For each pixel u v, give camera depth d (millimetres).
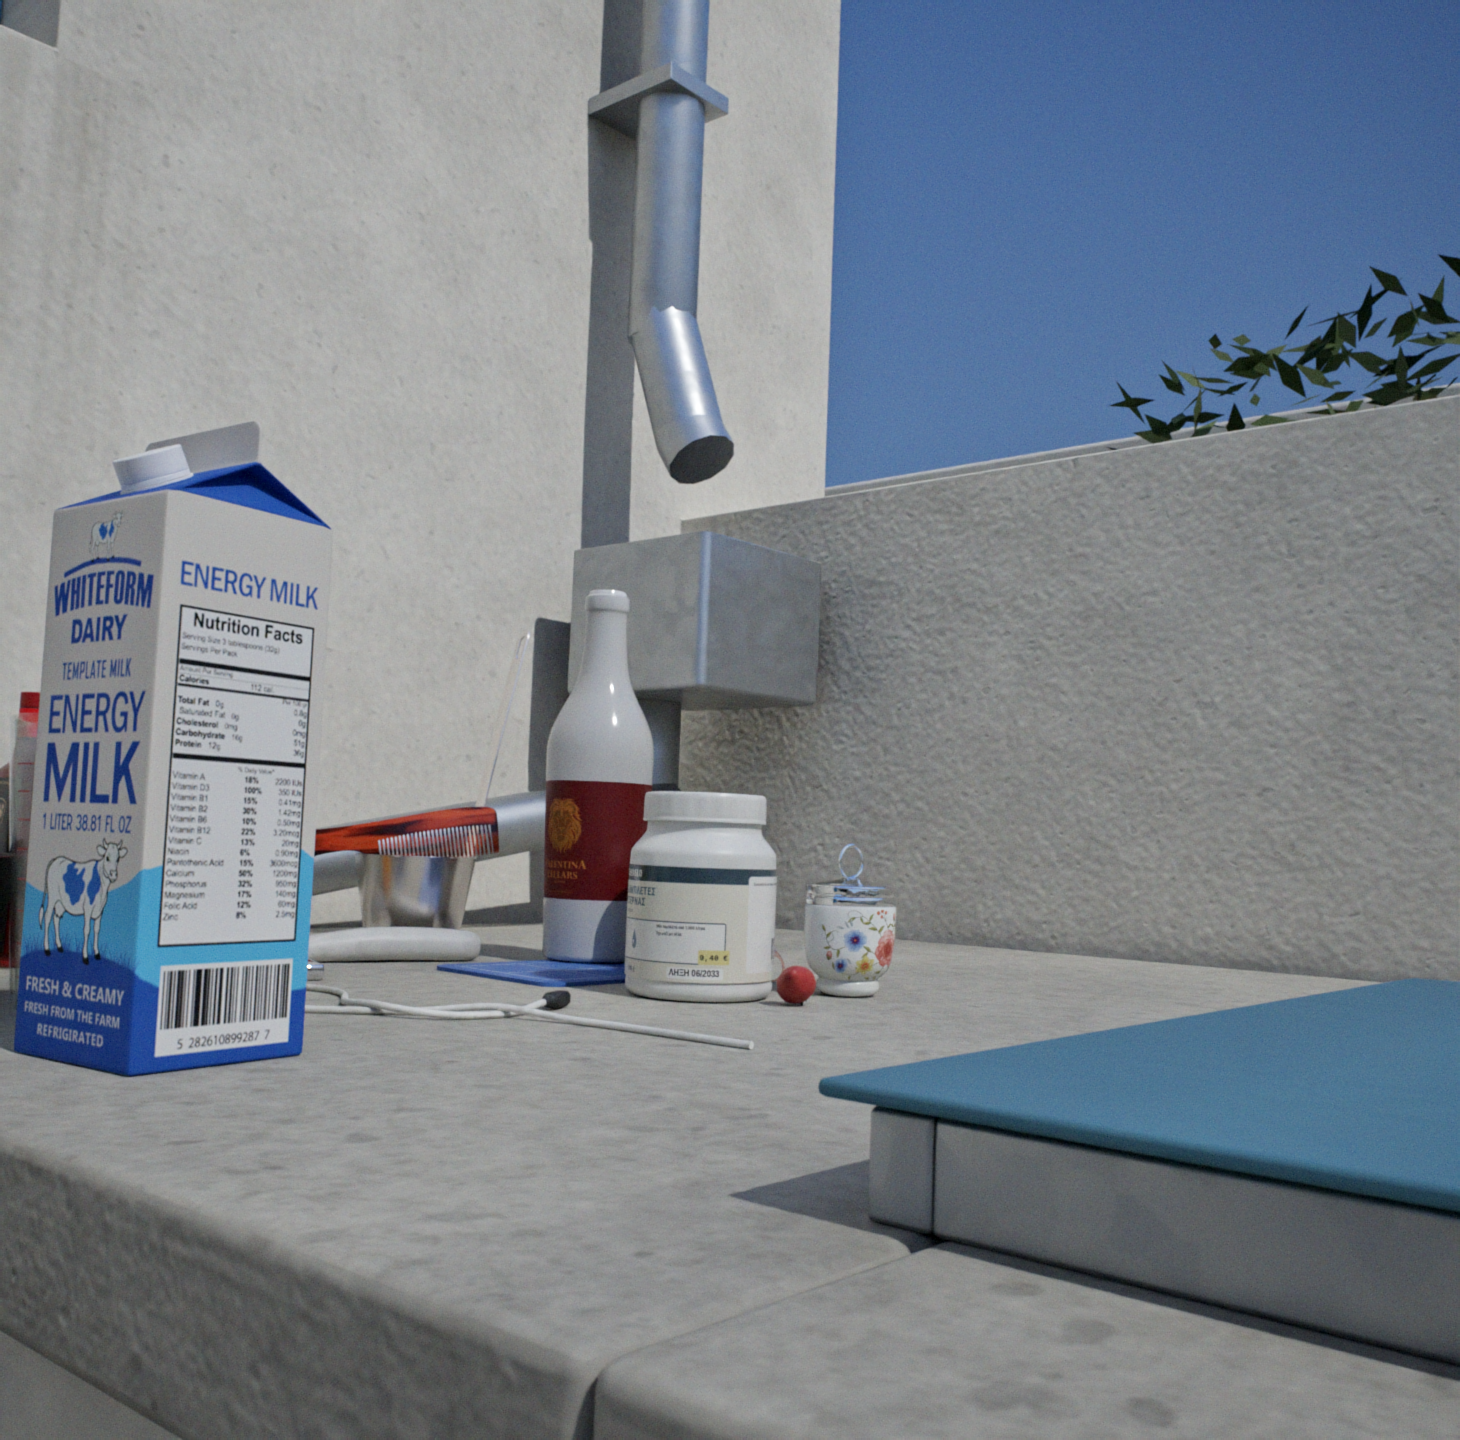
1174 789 1343
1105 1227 328
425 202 1502
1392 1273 288
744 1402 249
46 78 1204
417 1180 397
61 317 1209
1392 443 1240
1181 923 1328
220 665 571
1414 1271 285
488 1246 337
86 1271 395
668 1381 259
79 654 579
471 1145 444
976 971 1143
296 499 604
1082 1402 255
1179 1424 246
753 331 1913
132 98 1261
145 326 1265
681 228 1618
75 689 578
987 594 1494
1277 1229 303
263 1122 466
